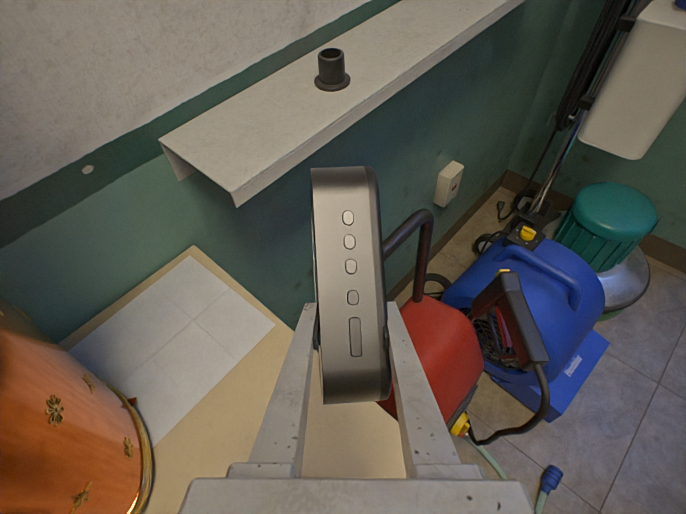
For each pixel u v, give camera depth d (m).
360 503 0.089
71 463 0.249
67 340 0.464
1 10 0.283
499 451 1.133
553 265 0.985
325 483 0.094
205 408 0.406
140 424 0.381
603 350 1.173
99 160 0.390
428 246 0.714
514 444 1.142
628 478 1.074
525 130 1.529
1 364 0.206
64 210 0.391
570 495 1.059
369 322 0.195
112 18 0.336
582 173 1.479
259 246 0.664
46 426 0.230
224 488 0.094
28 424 0.215
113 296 0.492
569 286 0.963
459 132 1.063
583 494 1.059
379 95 0.462
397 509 0.088
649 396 1.198
